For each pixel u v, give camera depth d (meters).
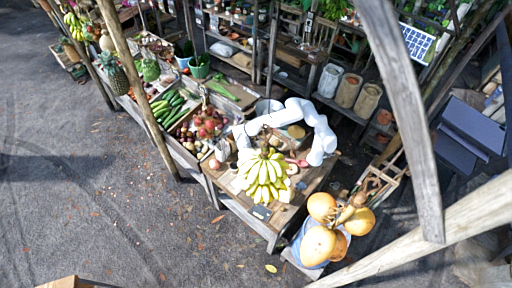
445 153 2.135
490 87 4.147
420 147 0.364
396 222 2.331
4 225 1.958
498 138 1.796
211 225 2.211
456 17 1.833
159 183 2.449
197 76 2.193
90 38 1.556
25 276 1.708
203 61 2.076
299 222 2.295
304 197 1.582
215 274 1.919
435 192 0.390
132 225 2.120
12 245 1.852
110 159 2.588
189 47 2.196
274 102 1.909
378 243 2.178
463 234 0.414
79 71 3.581
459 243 2.176
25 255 1.810
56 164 2.464
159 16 4.260
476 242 2.186
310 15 2.765
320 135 1.444
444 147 2.189
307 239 0.762
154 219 2.188
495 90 3.757
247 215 2.043
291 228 2.250
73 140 2.720
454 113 1.970
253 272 1.958
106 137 2.796
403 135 0.376
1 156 2.466
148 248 1.999
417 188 0.415
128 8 3.589
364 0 0.290
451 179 2.493
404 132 0.372
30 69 3.717
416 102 0.327
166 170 2.564
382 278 1.953
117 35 1.146
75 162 2.510
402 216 2.378
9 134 2.695
